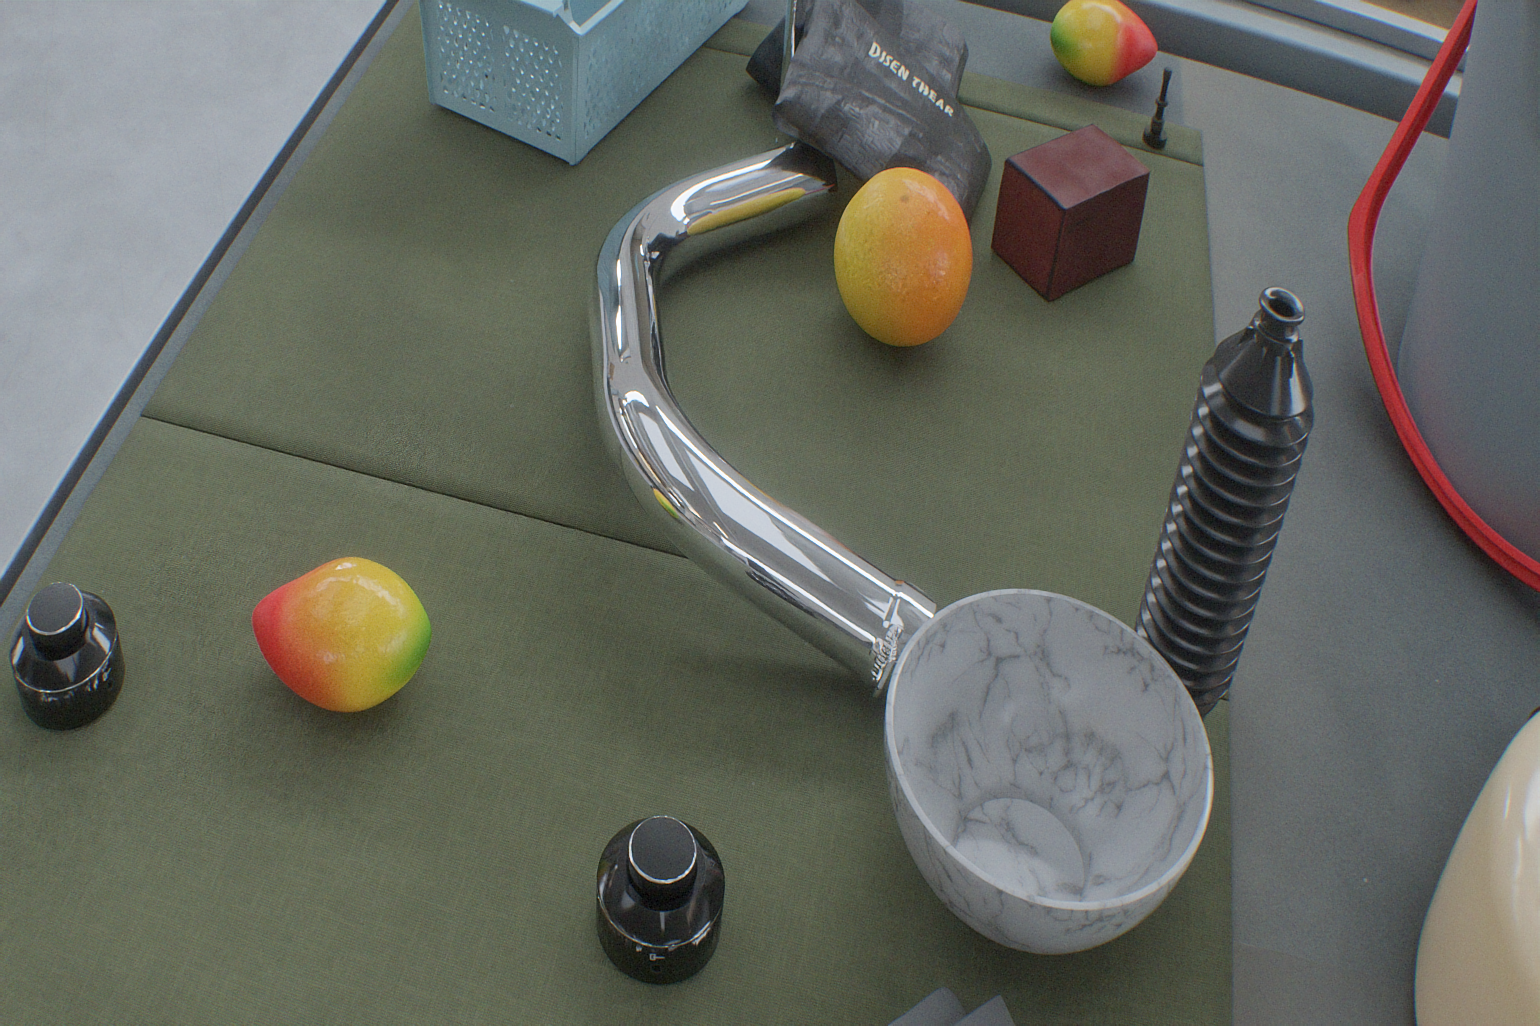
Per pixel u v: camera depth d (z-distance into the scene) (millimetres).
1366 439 802
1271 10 1091
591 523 730
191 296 843
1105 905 525
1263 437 544
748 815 628
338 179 902
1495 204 696
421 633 637
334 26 1023
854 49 892
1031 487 760
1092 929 532
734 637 689
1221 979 585
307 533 717
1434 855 626
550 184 906
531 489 742
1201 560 585
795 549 644
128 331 809
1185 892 611
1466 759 661
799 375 805
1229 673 619
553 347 810
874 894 606
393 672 629
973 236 894
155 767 628
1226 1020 573
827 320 836
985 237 895
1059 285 854
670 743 650
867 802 635
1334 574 734
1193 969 588
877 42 903
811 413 787
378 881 600
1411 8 2747
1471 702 684
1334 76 1066
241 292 831
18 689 633
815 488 752
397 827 616
